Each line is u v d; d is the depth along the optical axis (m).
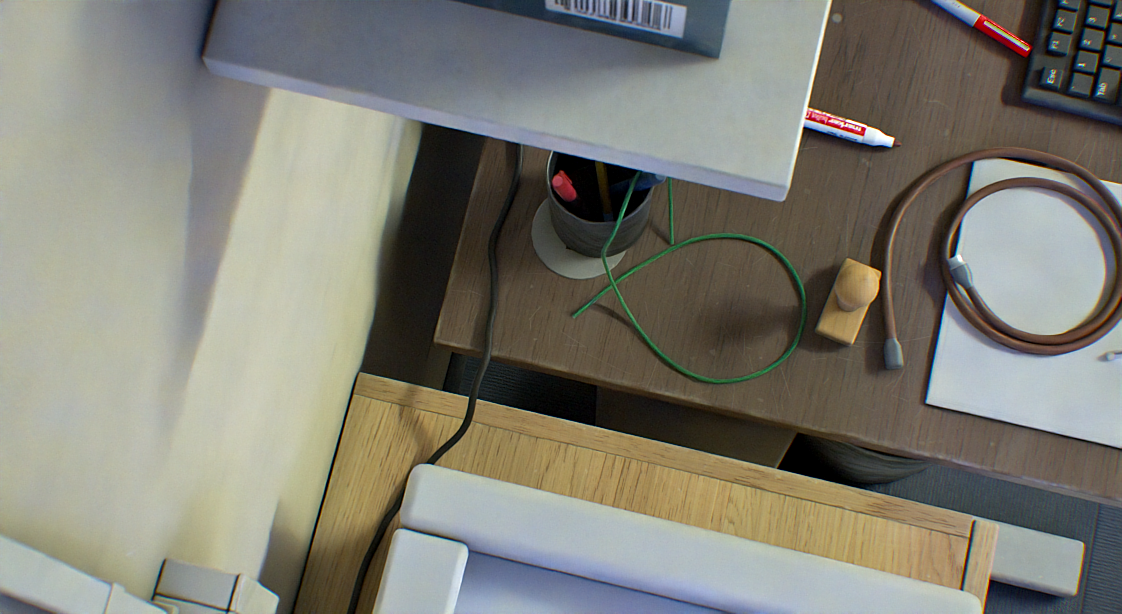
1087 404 1.528
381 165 1.472
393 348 1.745
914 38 1.603
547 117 0.905
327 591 1.532
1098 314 1.538
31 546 0.844
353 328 1.514
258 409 1.236
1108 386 1.531
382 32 0.915
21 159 0.725
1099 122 1.585
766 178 0.897
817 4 0.917
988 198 1.567
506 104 0.907
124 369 0.919
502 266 1.561
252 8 0.919
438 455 1.545
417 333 1.877
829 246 1.563
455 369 2.233
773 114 0.904
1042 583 2.186
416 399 1.567
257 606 1.130
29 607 0.862
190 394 1.054
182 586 1.076
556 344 1.546
